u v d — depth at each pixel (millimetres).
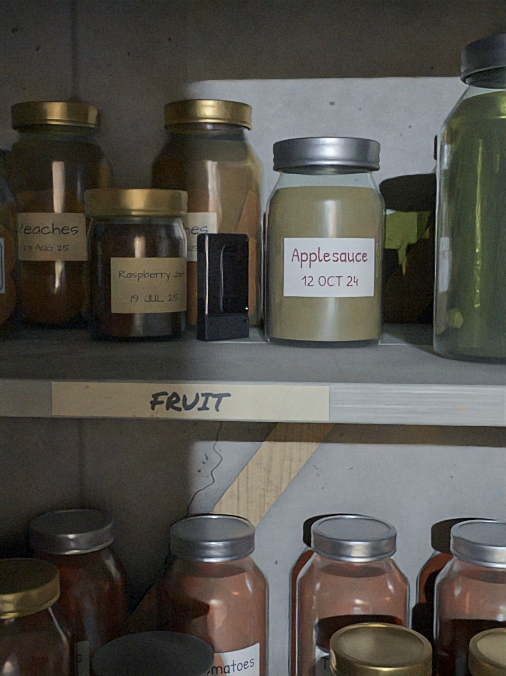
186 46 744
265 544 781
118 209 554
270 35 737
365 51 731
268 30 737
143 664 467
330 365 453
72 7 749
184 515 785
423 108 732
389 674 558
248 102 744
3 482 797
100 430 784
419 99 731
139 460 784
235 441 774
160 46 746
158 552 791
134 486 787
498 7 718
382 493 767
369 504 769
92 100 756
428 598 773
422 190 739
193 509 784
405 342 575
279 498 776
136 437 782
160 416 400
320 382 394
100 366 446
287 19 734
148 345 550
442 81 728
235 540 676
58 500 795
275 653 791
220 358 483
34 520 721
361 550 672
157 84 749
